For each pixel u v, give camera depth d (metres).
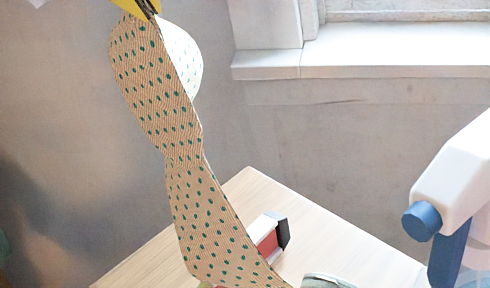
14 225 1.471
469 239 0.354
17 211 1.440
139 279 0.638
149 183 1.314
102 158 1.296
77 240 1.460
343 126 1.152
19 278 1.592
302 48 1.074
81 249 1.476
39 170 1.349
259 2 1.017
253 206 0.686
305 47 1.052
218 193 0.512
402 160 1.173
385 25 1.066
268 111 1.160
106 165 1.306
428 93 1.060
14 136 1.304
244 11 1.031
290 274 0.618
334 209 1.270
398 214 1.250
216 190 0.512
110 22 1.106
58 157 1.316
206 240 0.543
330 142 1.177
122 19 0.488
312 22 1.043
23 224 1.463
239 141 1.211
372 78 1.062
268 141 1.200
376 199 1.237
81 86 1.199
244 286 0.554
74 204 1.391
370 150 1.172
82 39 1.136
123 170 1.305
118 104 1.209
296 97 1.110
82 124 1.253
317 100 1.106
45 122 1.267
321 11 1.074
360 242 0.632
